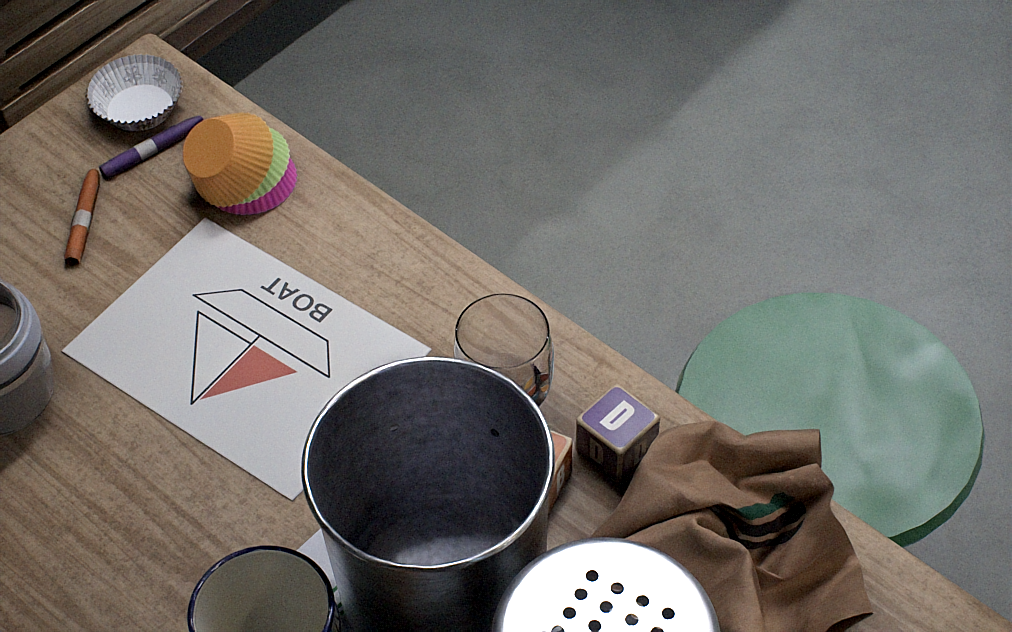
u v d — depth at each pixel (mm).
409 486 1037
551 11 2074
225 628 938
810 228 1855
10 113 1763
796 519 1011
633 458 1046
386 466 1008
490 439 986
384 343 1126
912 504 1297
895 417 1346
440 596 890
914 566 1019
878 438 1334
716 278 1815
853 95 1977
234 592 930
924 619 997
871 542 1029
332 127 1962
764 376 1373
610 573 865
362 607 933
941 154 1918
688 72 2005
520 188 1899
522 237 1855
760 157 1921
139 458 1076
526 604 854
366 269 1167
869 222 1859
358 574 895
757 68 2007
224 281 1161
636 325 1779
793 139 1937
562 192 1894
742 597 936
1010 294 1795
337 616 916
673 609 852
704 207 1877
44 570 1028
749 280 1813
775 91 1984
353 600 937
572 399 1098
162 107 1265
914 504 1297
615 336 1771
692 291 1805
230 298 1152
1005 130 1939
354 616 961
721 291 1804
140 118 1259
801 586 1009
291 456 1073
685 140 1939
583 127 1954
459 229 1864
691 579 862
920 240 1842
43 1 1711
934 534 1620
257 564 922
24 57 1734
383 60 2027
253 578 931
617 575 864
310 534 1040
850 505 1298
